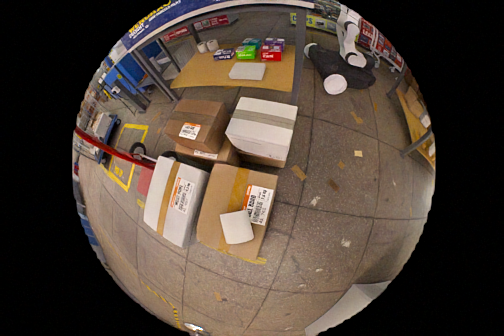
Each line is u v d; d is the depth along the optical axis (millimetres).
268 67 858
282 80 806
